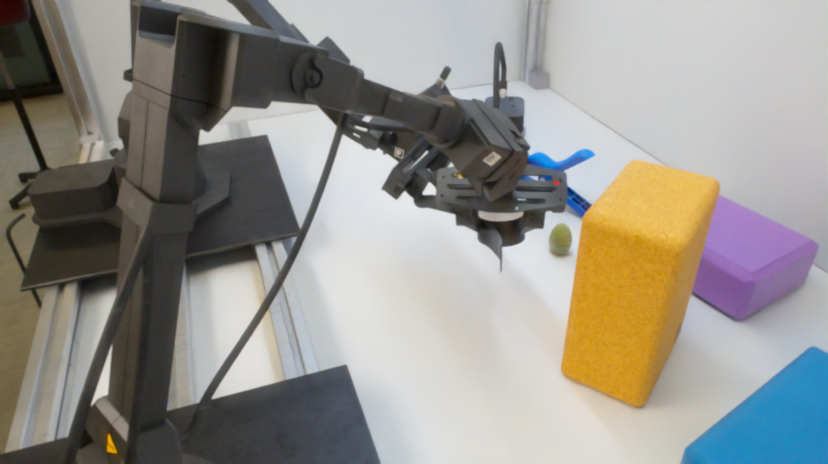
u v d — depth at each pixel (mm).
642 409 693
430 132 505
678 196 632
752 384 719
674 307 633
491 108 600
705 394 709
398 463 643
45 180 973
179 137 341
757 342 776
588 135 1296
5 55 3990
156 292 366
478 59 1518
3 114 3887
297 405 651
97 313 856
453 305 851
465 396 715
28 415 658
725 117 1013
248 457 599
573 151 1235
